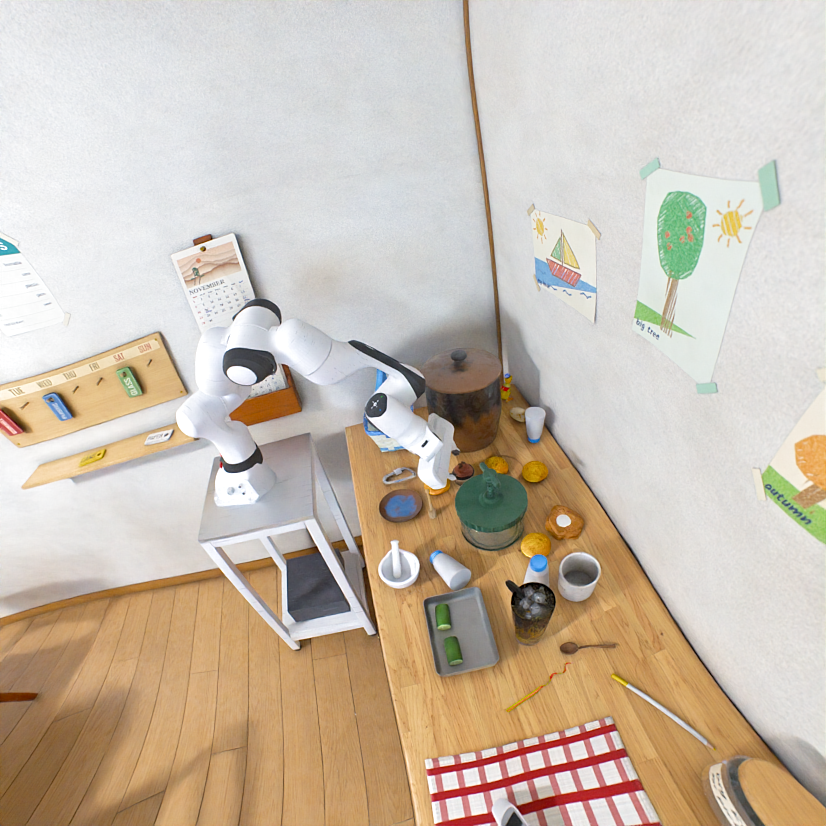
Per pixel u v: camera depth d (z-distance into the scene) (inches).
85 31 34.36
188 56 35.92
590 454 44.10
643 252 26.21
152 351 52.76
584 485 46.18
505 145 41.05
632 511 37.29
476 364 49.15
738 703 26.01
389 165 46.92
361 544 85.02
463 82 42.23
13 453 56.41
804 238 15.43
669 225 22.61
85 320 48.23
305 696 61.19
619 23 21.44
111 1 33.76
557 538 41.31
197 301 50.20
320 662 66.00
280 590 78.79
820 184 14.73
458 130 45.69
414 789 25.61
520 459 51.13
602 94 24.02
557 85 28.20
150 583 80.25
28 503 62.34
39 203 39.99
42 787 56.36
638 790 23.58
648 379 30.35
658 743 25.21
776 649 21.86
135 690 63.84
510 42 32.32
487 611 36.74
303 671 64.88
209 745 55.80
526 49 30.41
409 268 55.44
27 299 44.89
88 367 51.31
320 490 74.67
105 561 74.31
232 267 48.93
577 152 29.28
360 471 53.99
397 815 46.49
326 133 43.08
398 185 48.64
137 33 34.70
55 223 41.24
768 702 23.61
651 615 32.70
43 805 54.91
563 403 48.03
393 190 48.90
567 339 42.67
